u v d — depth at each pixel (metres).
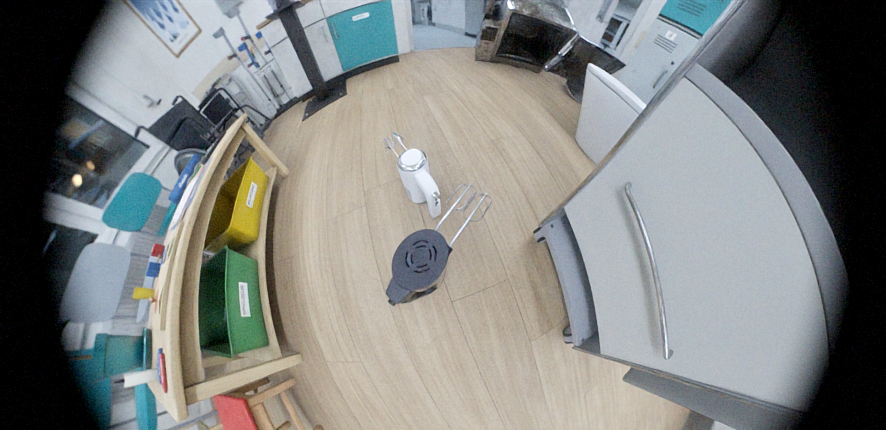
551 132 0.767
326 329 0.432
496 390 0.372
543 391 0.349
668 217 0.096
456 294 0.503
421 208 0.597
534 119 0.798
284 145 0.777
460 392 0.374
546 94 0.953
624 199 0.179
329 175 0.652
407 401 0.351
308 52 0.502
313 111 0.879
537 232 0.520
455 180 0.636
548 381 0.365
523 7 0.423
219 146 0.187
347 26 0.568
